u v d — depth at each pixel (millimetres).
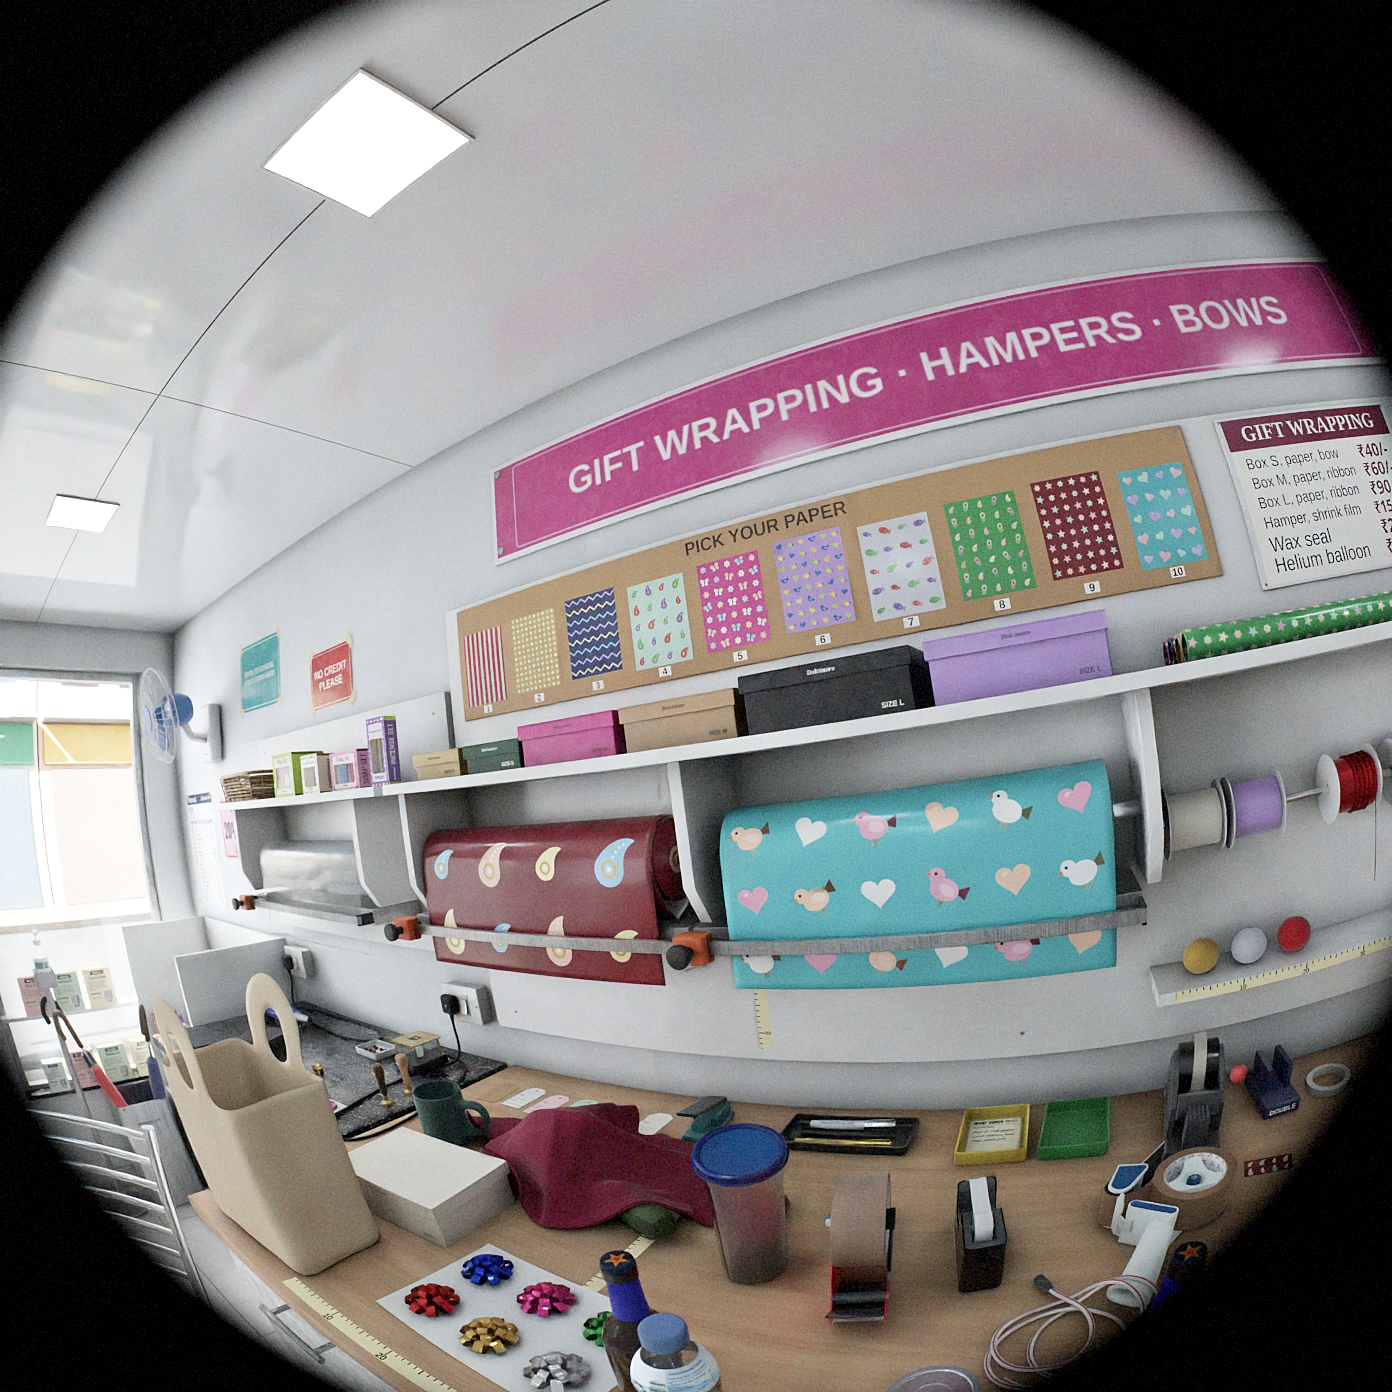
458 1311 496
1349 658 608
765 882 872
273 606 1825
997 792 755
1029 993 830
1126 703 736
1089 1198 544
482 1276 556
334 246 735
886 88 570
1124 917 632
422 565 1465
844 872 823
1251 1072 612
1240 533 700
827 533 997
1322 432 607
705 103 605
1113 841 665
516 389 1262
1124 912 633
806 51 515
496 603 1309
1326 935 576
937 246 908
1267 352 654
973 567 892
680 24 470
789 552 1025
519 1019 1274
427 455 1463
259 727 1849
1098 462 800
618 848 990
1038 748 849
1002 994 850
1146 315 756
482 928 1113
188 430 1063
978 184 743
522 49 478
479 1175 728
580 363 1208
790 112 625
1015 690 712
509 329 1056
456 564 1408
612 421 1214
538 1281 570
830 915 828
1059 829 699
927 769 924
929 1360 366
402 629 1491
